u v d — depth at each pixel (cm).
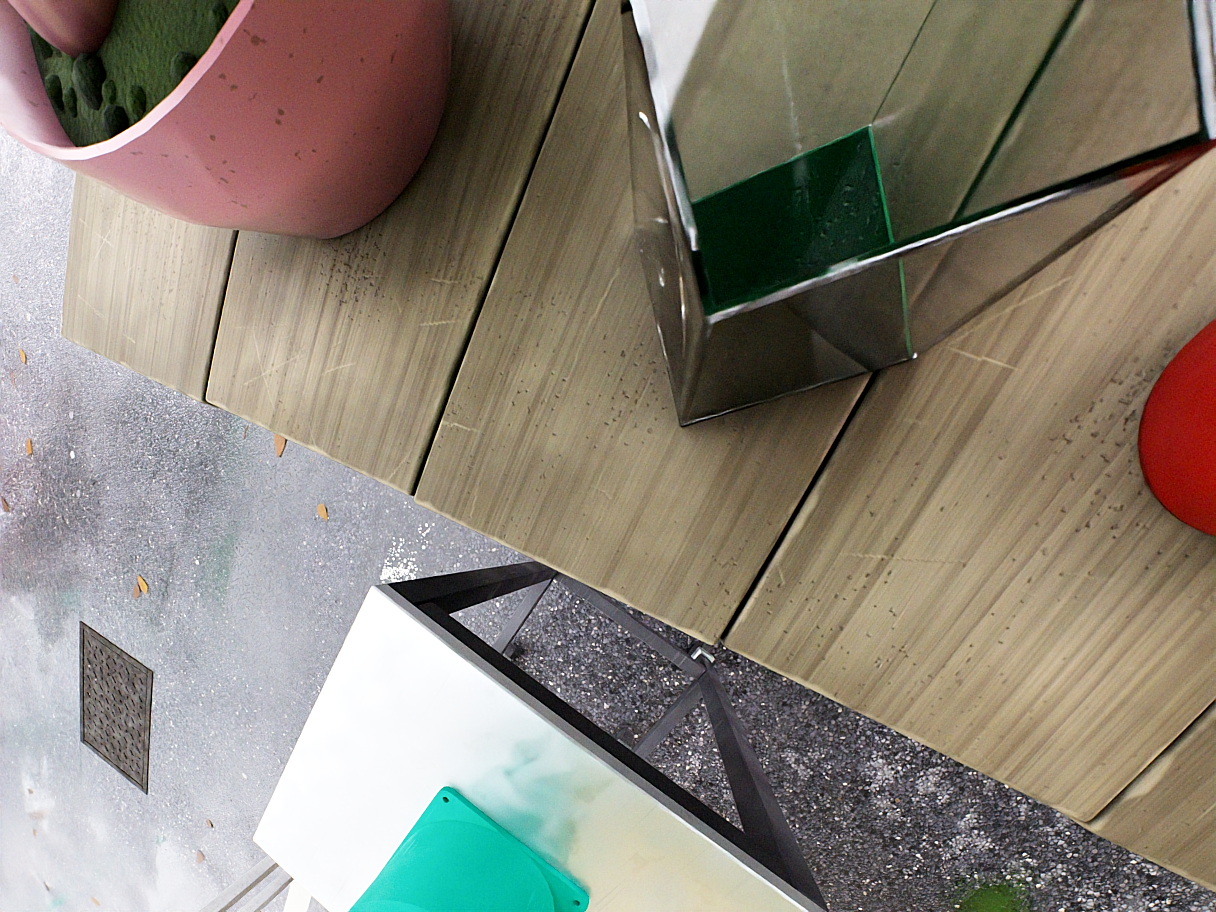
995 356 11.4
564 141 13.7
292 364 18.6
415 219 15.8
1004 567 12.3
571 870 25.7
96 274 21.5
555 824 25.4
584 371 15.0
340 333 17.6
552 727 24.3
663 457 14.8
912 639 13.4
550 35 13.2
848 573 13.7
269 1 7.8
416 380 17.0
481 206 15.0
